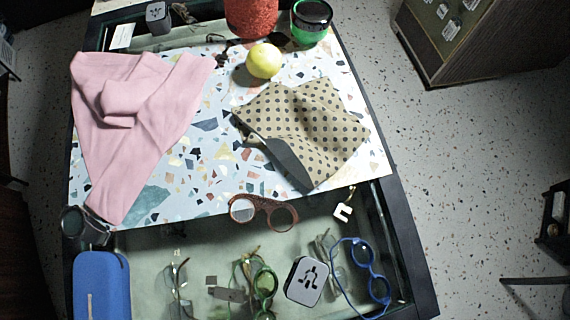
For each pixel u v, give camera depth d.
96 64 0.564
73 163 0.461
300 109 0.490
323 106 0.479
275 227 0.541
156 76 0.543
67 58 1.695
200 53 0.576
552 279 0.767
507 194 1.322
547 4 0.924
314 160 0.444
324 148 0.477
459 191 1.336
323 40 0.600
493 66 1.450
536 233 1.207
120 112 0.479
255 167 0.470
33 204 1.241
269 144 0.473
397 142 1.460
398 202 0.448
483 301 1.068
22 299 0.811
